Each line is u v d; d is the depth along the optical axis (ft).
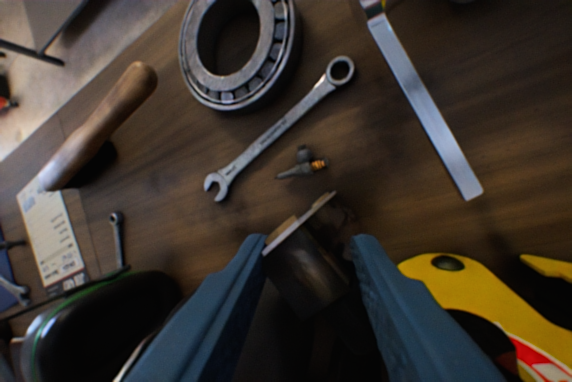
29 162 1.183
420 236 0.494
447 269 0.403
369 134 0.519
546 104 0.400
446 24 0.447
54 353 0.494
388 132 0.503
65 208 1.071
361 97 0.519
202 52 0.619
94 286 0.657
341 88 0.535
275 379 0.348
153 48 0.767
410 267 0.433
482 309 0.293
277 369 0.354
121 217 0.897
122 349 0.632
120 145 0.876
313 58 0.556
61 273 1.131
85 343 0.576
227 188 0.669
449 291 0.341
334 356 0.516
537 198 0.414
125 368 0.242
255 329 0.348
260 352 0.341
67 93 6.188
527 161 0.415
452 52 0.447
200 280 0.764
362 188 0.534
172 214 0.792
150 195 0.830
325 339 0.600
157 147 0.796
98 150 0.805
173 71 0.740
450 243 0.473
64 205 1.073
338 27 0.527
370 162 0.522
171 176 0.780
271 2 0.512
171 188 0.784
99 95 0.905
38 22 5.466
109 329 0.629
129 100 0.652
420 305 0.166
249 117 0.640
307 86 0.567
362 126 0.523
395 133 0.497
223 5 0.583
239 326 0.187
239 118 0.653
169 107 0.759
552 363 0.209
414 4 0.465
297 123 0.585
